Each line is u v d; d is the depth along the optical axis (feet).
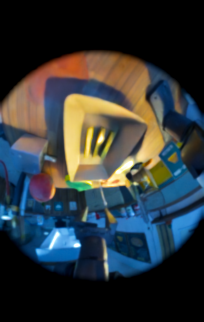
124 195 2.120
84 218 0.491
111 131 0.347
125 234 2.727
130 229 2.618
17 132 0.183
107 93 0.197
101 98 0.216
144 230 1.917
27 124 0.190
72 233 7.994
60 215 4.361
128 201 2.015
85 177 0.554
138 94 0.194
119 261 1.847
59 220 4.511
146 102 0.227
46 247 2.743
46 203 4.447
